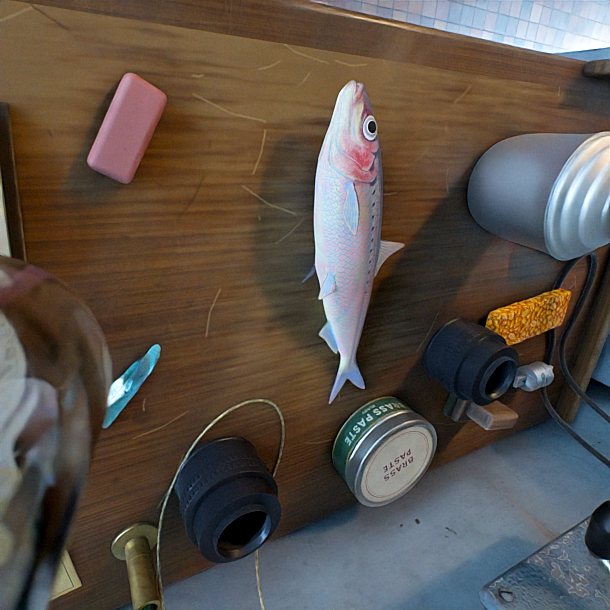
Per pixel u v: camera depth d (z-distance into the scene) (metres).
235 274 0.271
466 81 0.302
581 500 0.463
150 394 0.274
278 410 0.330
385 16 1.202
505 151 0.309
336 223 0.254
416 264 0.346
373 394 0.382
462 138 0.320
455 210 0.345
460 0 1.299
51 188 0.206
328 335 0.315
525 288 0.436
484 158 0.325
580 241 0.282
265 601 0.347
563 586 0.253
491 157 0.318
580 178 0.264
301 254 0.289
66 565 0.290
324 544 0.397
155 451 0.292
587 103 0.374
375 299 0.339
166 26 0.204
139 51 0.202
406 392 0.405
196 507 0.276
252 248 0.270
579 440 0.461
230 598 0.348
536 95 0.340
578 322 0.520
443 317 0.389
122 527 0.303
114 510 0.294
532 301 0.429
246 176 0.250
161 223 0.237
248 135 0.242
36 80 0.188
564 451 0.535
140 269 0.241
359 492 0.357
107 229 0.225
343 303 0.291
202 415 0.300
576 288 0.487
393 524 0.422
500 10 1.383
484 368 0.352
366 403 0.380
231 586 0.357
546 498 0.463
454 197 0.339
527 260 0.419
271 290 0.288
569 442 0.551
